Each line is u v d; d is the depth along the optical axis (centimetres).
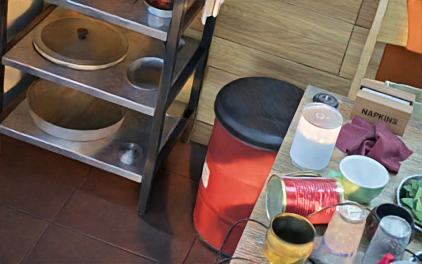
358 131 182.2
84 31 252.5
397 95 186.9
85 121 266.7
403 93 188.1
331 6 252.7
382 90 187.5
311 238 145.4
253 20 262.9
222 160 236.2
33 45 250.5
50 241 242.7
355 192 160.1
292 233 149.1
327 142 165.2
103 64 246.1
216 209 244.5
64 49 247.6
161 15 227.9
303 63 265.3
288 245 140.9
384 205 156.4
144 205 256.2
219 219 245.2
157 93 243.4
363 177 167.3
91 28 259.5
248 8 261.3
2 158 267.5
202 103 284.4
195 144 291.8
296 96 242.0
